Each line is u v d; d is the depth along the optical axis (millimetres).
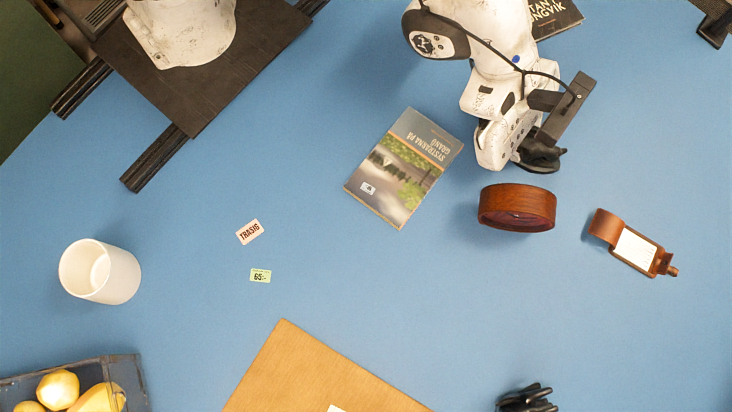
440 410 711
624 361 730
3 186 797
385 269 768
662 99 856
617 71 870
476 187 805
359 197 782
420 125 816
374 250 776
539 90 688
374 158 799
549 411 651
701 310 751
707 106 855
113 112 836
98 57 833
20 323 734
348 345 736
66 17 1799
